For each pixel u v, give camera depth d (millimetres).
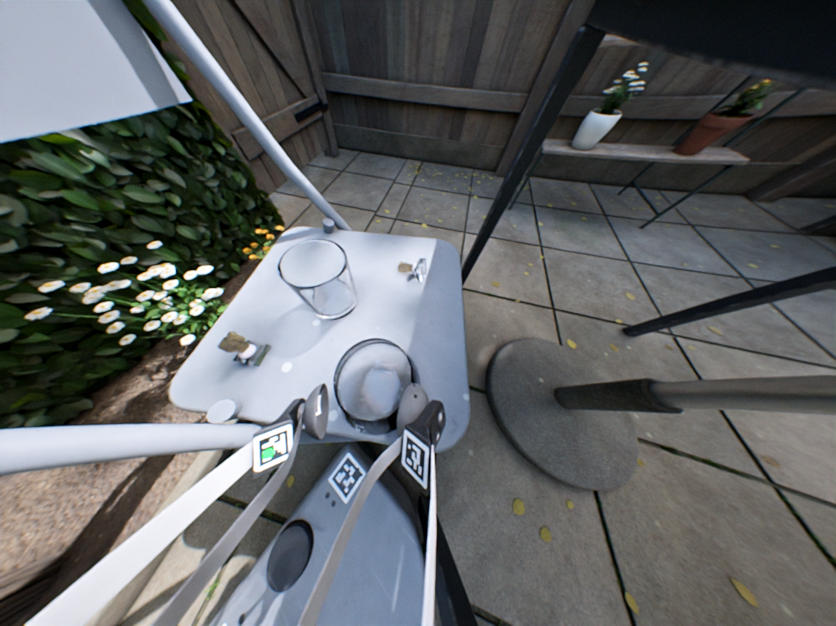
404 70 1224
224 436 182
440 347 251
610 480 499
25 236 450
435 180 1424
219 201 744
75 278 512
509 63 1106
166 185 607
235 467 95
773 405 274
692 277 947
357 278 312
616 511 506
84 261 511
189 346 681
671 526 500
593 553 468
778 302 877
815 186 1270
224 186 760
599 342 751
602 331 778
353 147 1653
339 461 413
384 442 196
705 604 448
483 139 1388
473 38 1072
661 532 493
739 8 116
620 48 1006
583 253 1029
